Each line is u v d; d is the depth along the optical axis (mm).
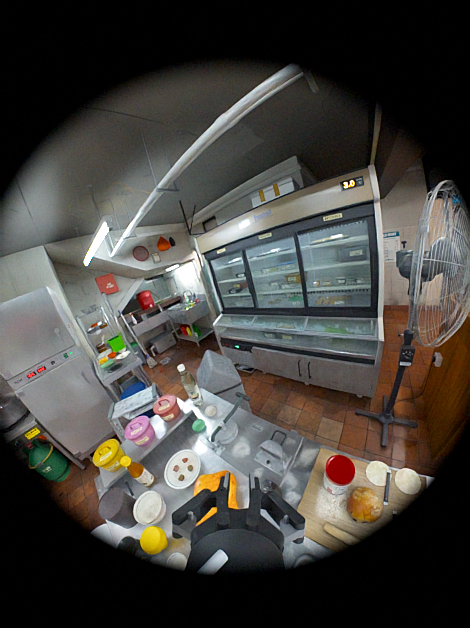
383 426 1024
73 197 1011
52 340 1153
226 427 695
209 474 520
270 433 643
